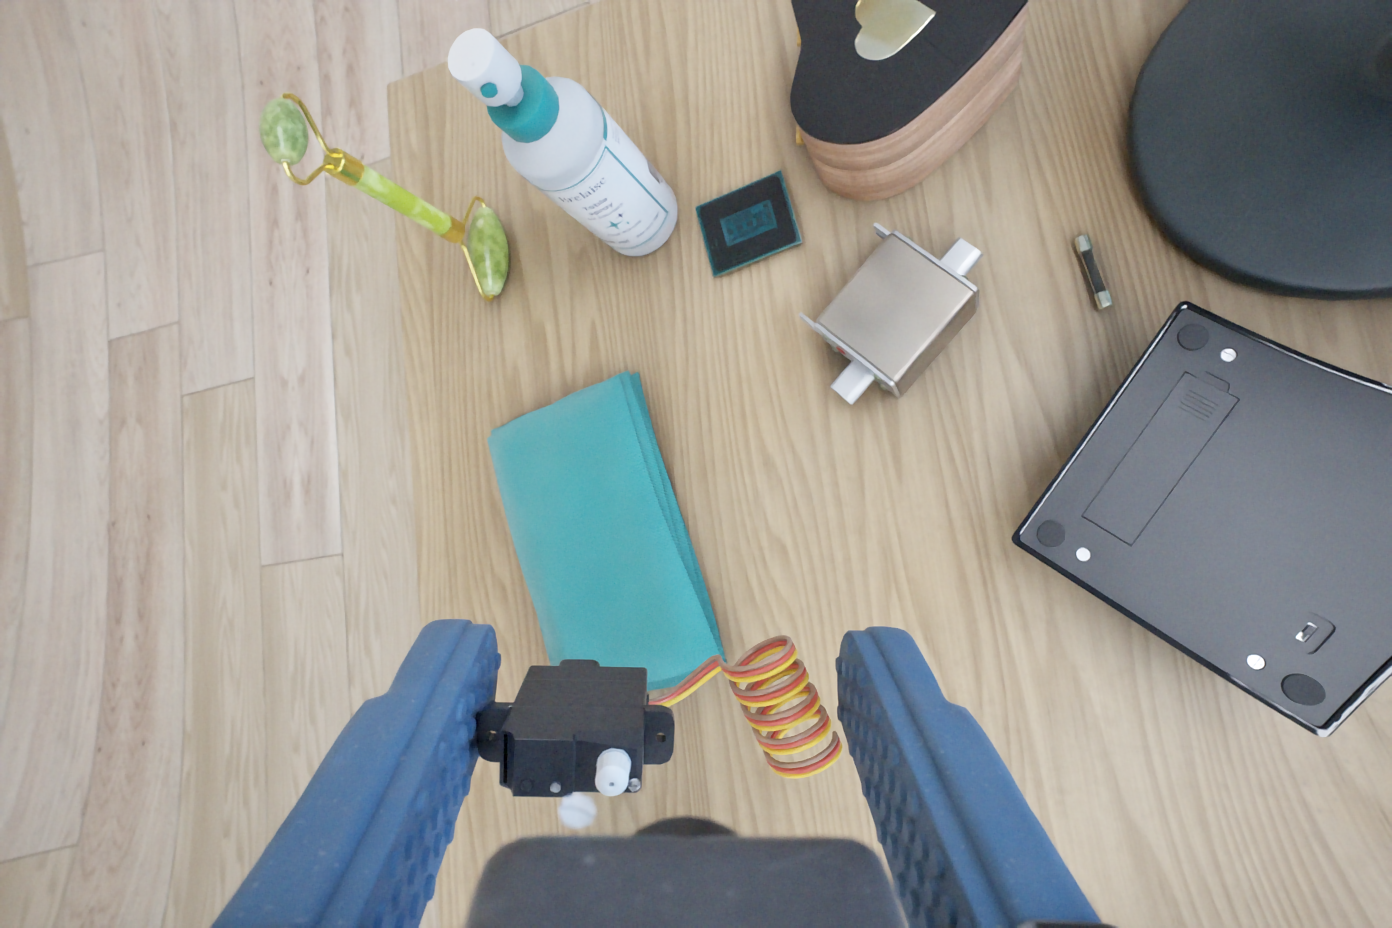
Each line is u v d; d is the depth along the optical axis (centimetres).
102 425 161.8
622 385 36.4
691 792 34.3
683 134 38.0
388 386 137.6
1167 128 29.4
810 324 32.7
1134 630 29.1
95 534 158.8
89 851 147.7
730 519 35.0
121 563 155.6
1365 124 27.1
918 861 8.7
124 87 169.5
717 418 35.8
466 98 42.9
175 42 165.9
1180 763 28.2
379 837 7.8
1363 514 23.7
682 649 33.3
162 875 142.0
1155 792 28.4
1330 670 23.5
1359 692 23.3
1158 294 30.1
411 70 143.8
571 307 39.1
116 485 158.6
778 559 34.1
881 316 30.7
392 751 8.8
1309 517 24.0
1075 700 29.6
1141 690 28.9
